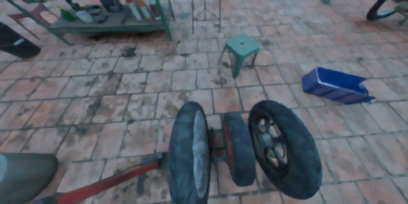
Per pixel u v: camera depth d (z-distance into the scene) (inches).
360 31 55.69
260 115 23.11
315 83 33.04
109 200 23.47
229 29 55.52
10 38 38.67
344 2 72.11
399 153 28.45
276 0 72.63
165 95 36.29
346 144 29.37
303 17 62.05
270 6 68.31
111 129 30.75
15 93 36.17
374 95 37.03
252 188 24.69
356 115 33.45
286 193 15.38
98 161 26.99
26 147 28.35
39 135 29.81
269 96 36.46
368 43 50.91
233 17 61.34
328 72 35.16
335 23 59.22
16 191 20.01
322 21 60.08
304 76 39.12
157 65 42.90
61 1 69.10
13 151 27.86
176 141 11.32
